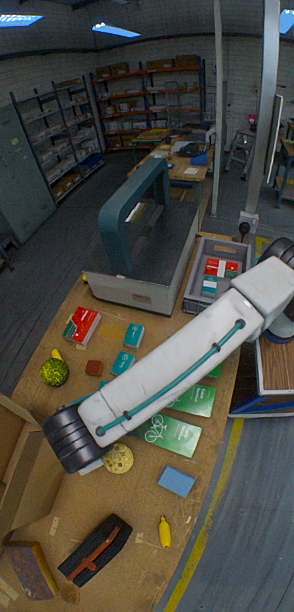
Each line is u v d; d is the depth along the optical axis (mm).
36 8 1296
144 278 719
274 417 1305
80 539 436
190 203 955
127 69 2997
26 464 378
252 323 248
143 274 730
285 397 946
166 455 587
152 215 932
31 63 1967
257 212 2640
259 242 2297
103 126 4175
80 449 221
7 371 1747
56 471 520
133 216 939
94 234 2713
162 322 859
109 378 754
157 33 2431
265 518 915
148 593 314
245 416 1224
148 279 714
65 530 453
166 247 793
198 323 259
